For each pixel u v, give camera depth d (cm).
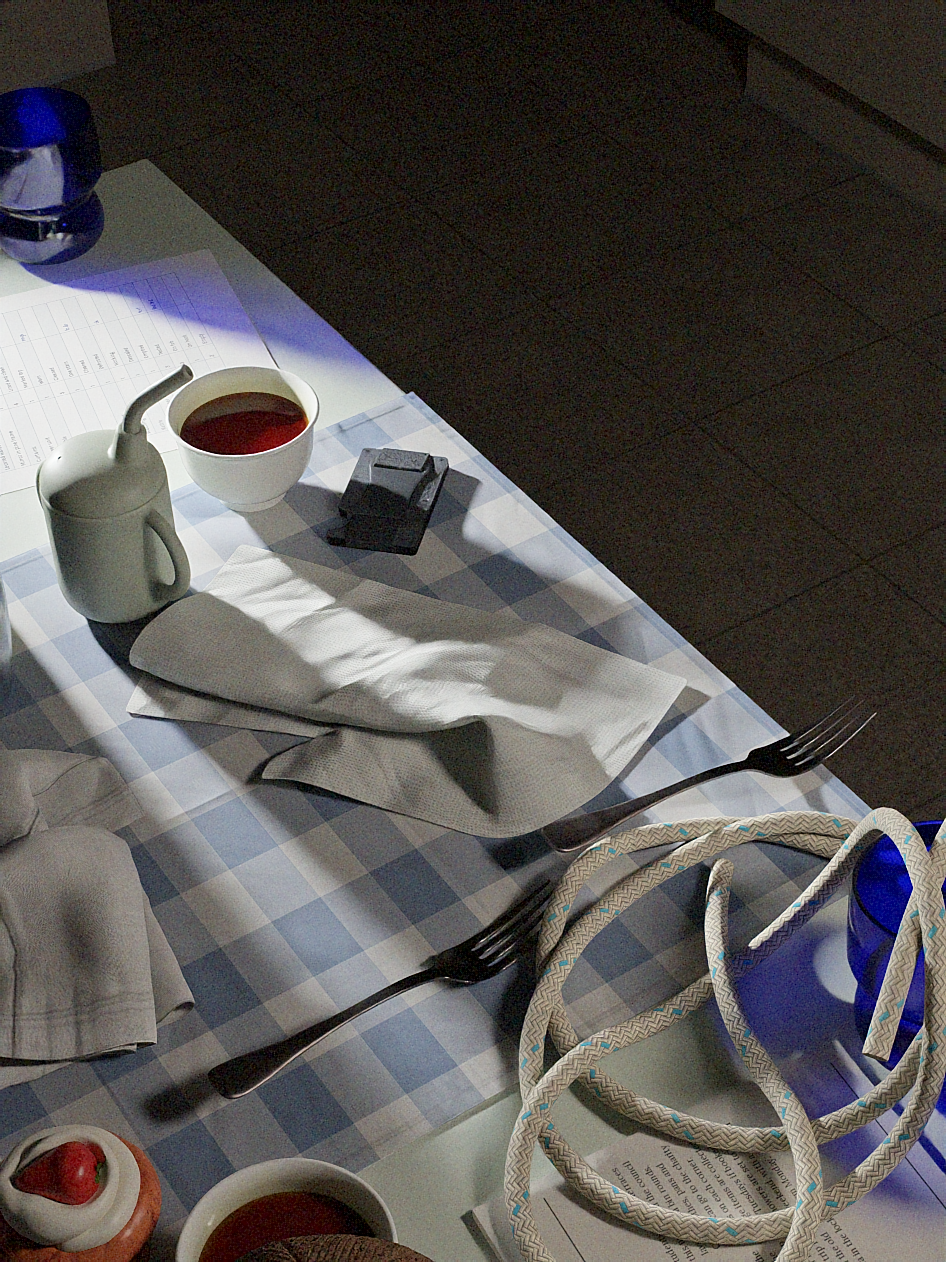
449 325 277.9
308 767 116.6
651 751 118.3
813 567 242.7
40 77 324.3
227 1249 91.9
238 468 128.8
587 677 122.4
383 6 340.8
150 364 145.0
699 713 120.3
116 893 106.7
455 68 325.9
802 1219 94.2
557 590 127.9
